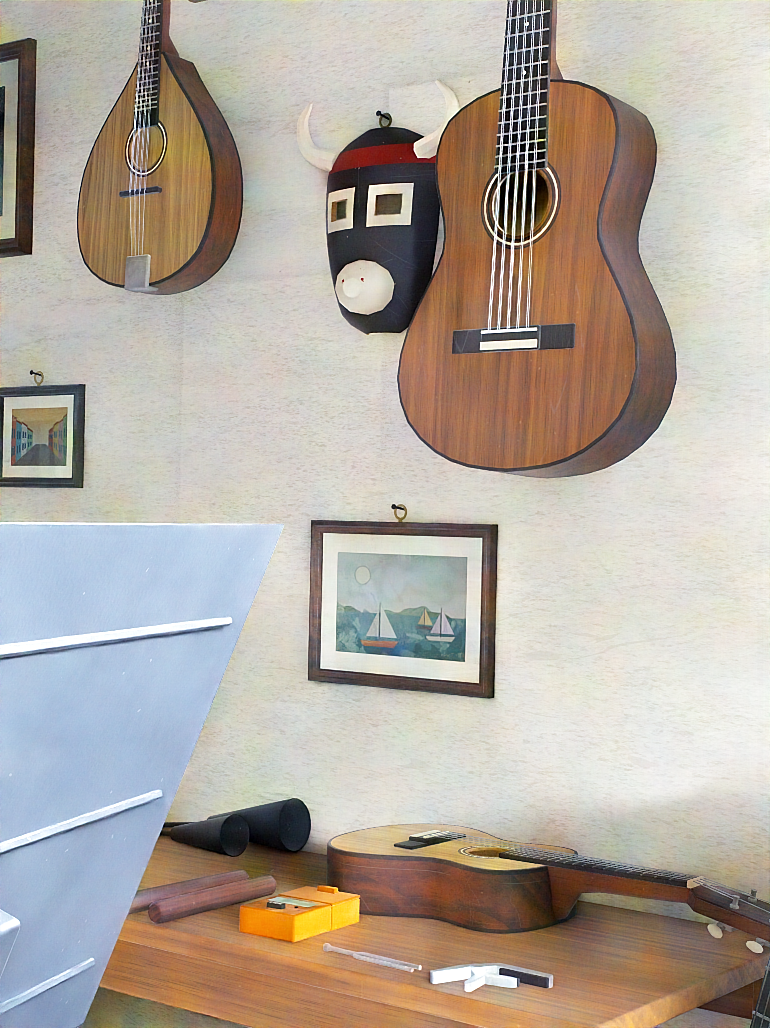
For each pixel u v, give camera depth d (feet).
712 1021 6.535
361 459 7.605
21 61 8.944
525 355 6.406
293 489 7.846
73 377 8.758
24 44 8.907
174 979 6.230
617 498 6.809
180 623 3.020
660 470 6.693
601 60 6.873
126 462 8.516
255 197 8.006
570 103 6.357
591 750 6.871
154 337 8.404
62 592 2.554
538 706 7.026
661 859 6.675
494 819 7.154
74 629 2.644
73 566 2.552
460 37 7.297
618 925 6.385
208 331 8.182
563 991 5.476
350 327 7.650
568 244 6.322
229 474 8.090
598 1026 5.115
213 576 3.080
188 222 7.669
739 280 6.495
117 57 8.582
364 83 7.614
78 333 8.738
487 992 5.445
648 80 6.742
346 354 7.663
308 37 7.816
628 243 6.407
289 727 7.847
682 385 6.638
